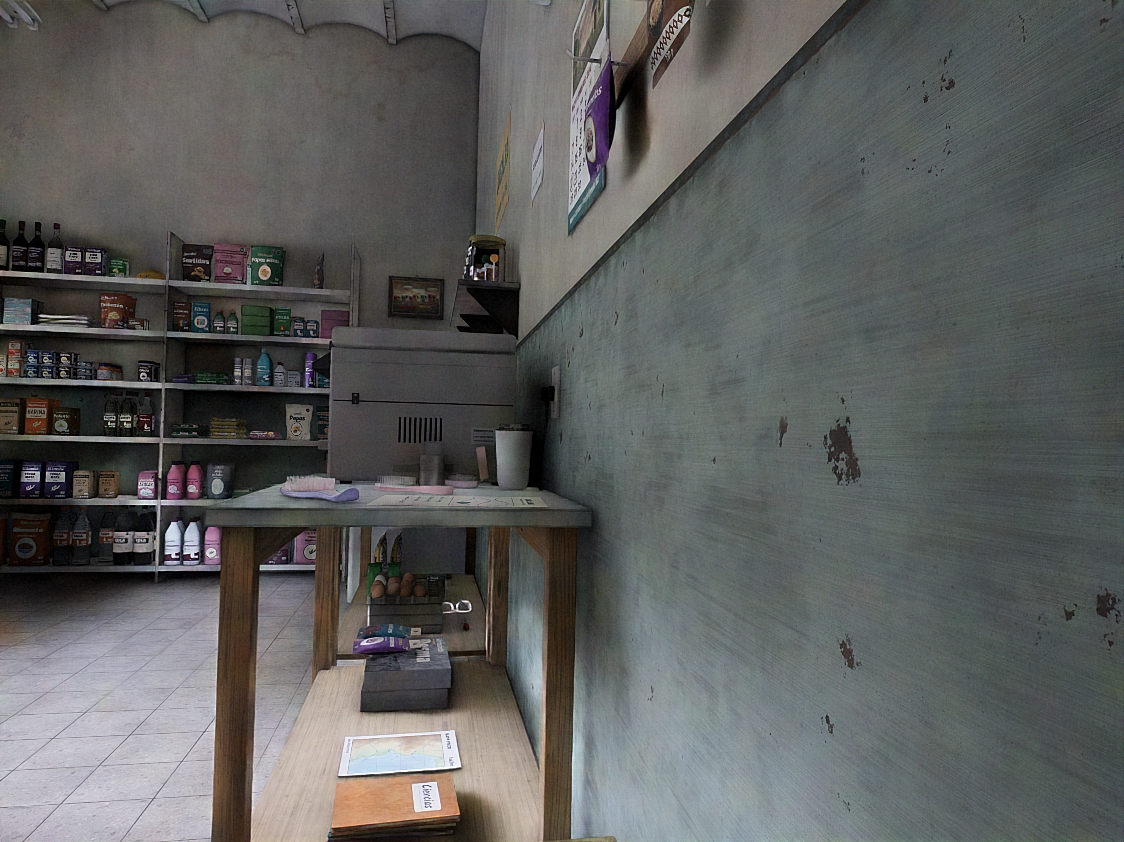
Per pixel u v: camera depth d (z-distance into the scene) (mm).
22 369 4121
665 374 877
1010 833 349
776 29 615
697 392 771
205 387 4248
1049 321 335
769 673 594
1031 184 347
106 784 1786
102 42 4500
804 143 561
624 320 1069
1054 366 331
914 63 434
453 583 3368
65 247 4146
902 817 427
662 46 739
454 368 1737
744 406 655
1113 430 302
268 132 4665
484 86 4385
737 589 659
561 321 1584
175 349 4362
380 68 4801
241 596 1112
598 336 1231
